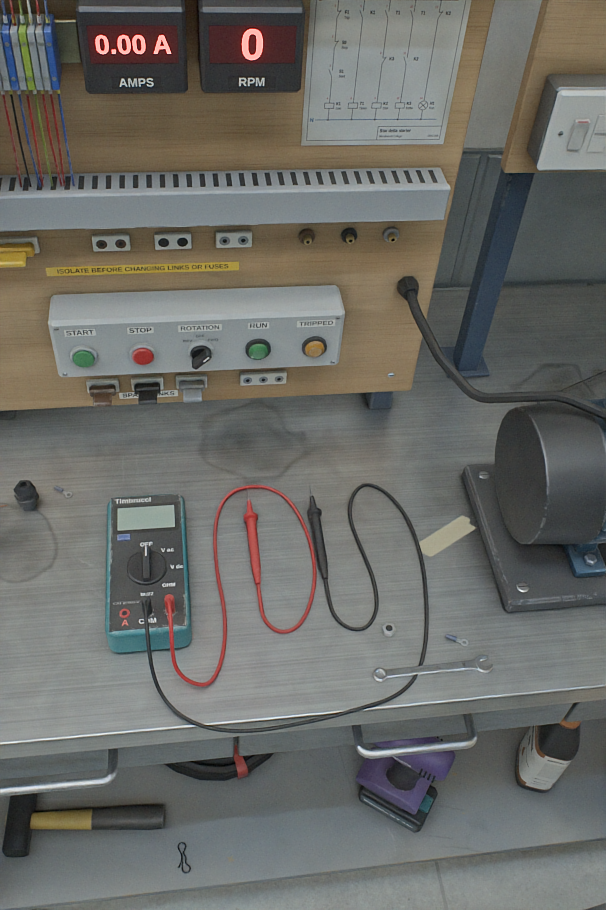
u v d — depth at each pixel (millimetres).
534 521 882
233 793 1475
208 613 924
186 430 1097
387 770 1424
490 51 1052
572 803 1496
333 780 1500
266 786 1486
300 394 1075
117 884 1369
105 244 868
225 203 812
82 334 895
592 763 1546
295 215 832
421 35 755
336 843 1430
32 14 692
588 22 826
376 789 1416
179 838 1421
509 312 1292
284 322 918
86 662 878
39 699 849
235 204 814
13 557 956
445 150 844
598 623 944
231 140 808
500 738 1568
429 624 931
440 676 891
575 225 1267
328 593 944
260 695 866
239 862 1402
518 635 928
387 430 1117
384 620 931
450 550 997
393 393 1123
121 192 793
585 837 1459
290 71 714
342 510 1027
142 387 1011
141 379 1015
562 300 1319
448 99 803
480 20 752
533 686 890
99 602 925
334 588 954
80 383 1014
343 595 949
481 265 1073
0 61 685
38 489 1021
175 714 847
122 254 887
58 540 975
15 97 751
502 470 953
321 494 1041
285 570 966
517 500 914
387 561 982
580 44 841
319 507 1028
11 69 691
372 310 987
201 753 980
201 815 1448
